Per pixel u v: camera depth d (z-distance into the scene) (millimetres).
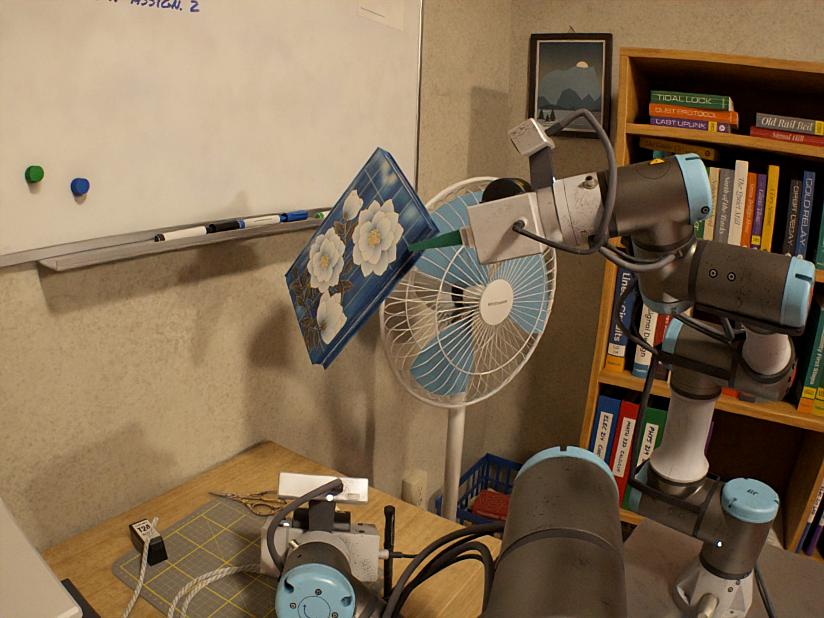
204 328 796
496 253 461
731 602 632
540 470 338
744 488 646
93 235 604
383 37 995
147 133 639
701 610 613
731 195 1005
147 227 669
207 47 683
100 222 609
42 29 482
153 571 582
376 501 776
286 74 816
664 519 699
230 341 844
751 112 1144
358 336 1129
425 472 1432
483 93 1399
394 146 1092
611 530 280
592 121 465
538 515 290
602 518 285
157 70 627
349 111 959
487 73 1400
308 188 911
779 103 1096
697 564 677
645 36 1268
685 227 448
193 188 719
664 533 859
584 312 1538
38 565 368
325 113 909
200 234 689
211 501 740
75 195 572
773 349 491
